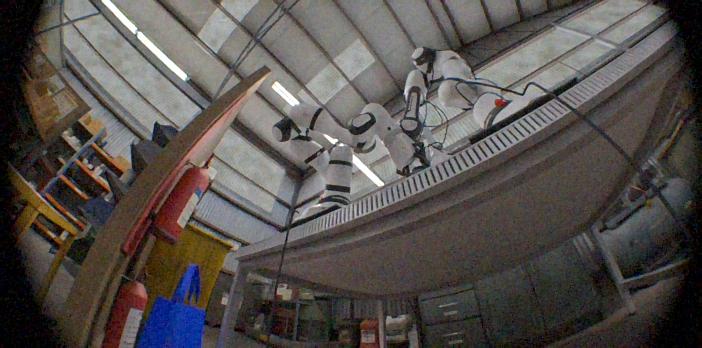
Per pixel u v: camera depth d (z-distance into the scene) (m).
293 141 0.884
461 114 3.228
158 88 3.141
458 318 1.085
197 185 0.890
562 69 2.092
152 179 0.597
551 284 0.768
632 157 0.266
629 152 0.251
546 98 0.250
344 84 5.210
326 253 0.456
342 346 1.639
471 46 4.516
